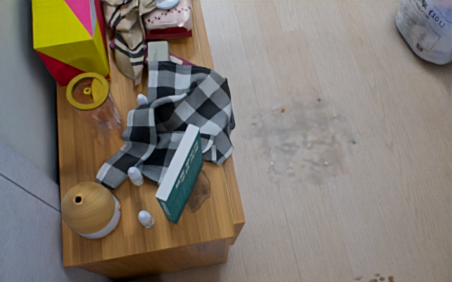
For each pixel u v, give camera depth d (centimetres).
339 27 159.2
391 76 151.0
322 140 141.5
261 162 138.5
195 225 81.0
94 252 79.0
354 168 137.6
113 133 88.4
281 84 149.8
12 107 71.4
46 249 72.2
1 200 58.7
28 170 70.6
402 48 155.5
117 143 87.5
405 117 144.7
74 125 89.1
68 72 87.9
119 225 81.0
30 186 70.3
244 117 144.8
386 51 155.0
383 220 131.1
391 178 136.3
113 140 87.8
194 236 80.2
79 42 79.7
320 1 163.9
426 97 147.7
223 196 83.1
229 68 152.3
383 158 139.0
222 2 163.8
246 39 157.2
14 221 61.7
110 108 90.6
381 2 163.7
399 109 145.9
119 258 80.0
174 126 88.5
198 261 112.0
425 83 149.8
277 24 159.8
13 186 63.3
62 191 83.6
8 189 61.4
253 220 131.1
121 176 82.0
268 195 134.2
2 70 69.8
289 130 142.9
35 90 84.1
